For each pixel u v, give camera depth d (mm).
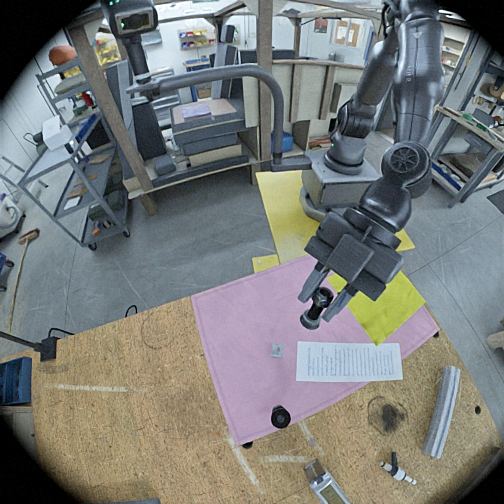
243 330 367
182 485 217
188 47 2650
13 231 1617
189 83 288
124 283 1380
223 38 1399
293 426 278
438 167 1961
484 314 1236
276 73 1136
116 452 232
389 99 2489
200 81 295
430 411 274
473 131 1331
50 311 1211
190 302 395
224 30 1345
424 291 1368
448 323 1220
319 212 637
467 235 1710
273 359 339
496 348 1072
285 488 222
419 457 231
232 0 2193
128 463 225
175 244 1582
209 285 1392
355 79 1317
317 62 1100
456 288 1375
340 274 181
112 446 237
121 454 232
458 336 1160
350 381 314
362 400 297
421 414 273
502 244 1665
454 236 1692
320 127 1932
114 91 883
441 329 359
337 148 503
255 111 1330
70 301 1272
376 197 179
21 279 1349
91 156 1605
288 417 243
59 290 1317
